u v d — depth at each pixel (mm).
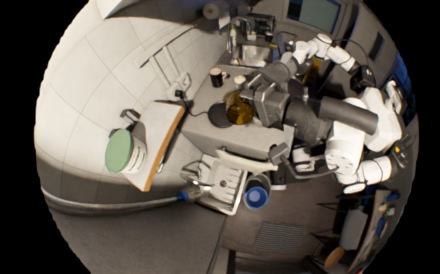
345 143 111
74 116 118
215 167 1262
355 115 89
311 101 162
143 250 187
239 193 967
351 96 1281
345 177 191
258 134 559
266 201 938
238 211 1157
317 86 1809
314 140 163
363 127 83
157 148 277
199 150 1042
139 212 397
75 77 88
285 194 1179
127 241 181
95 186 193
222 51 899
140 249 184
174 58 425
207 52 672
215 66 836
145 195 446
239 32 1175
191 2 316
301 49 281
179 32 359
